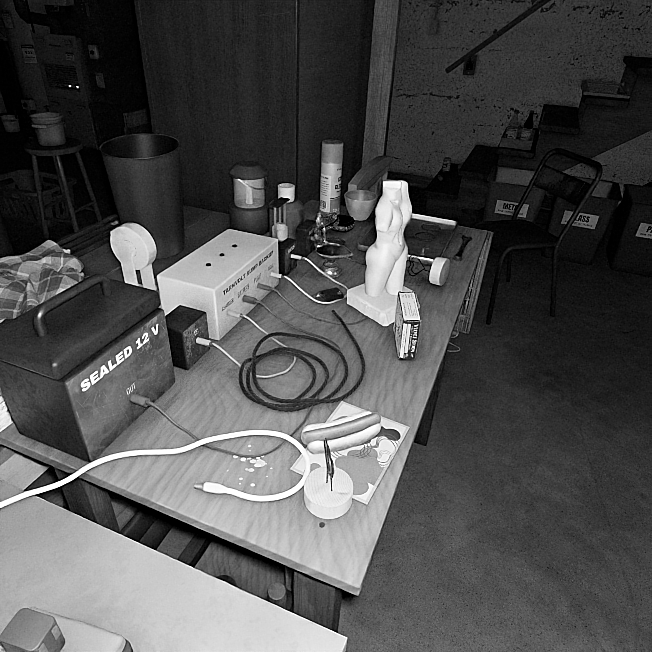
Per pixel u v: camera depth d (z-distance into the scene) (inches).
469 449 75.45
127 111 197.45
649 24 142.27
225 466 28.26
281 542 24.47
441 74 168.94
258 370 35.57
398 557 60.42
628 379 91.17
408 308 36.68
